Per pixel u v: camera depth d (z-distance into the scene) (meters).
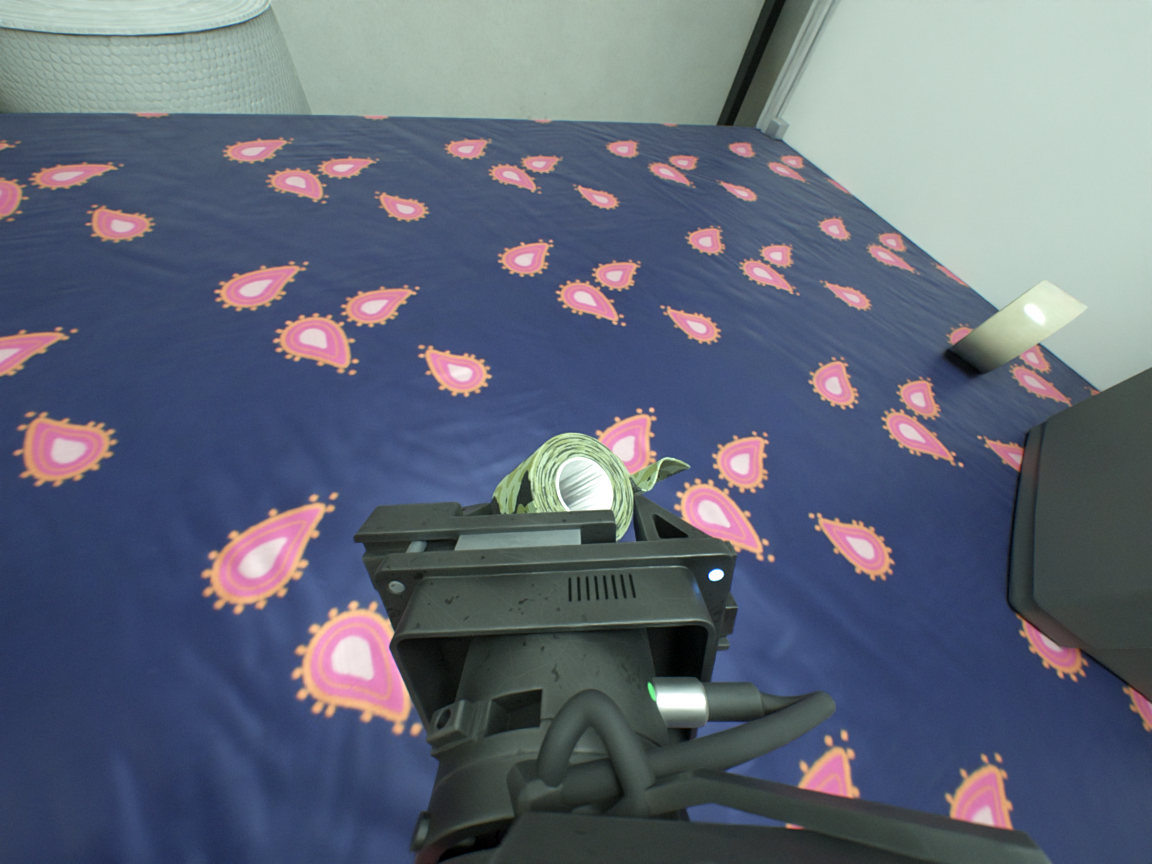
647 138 0.649
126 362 0.278
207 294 0.323
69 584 0.205
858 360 0.424
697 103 1.289
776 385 0.380
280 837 0.170
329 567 0.231
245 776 0.178
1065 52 0.431
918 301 0.514
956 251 0.565
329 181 0.435
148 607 0.205
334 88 0.908
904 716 0.240
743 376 0.379
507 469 0.284
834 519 0.309
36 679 0.183
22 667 0.184
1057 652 0.280
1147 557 0.232
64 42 0.451
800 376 0.393
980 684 0.258
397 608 0.113
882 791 0.217
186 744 0.181
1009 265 0.519
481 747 0.074
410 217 0.425
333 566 0.231
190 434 0.258
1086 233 0.452
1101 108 0.419
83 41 0.456
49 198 0.351
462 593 0.102
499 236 0.433
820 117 0.684
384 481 0.264
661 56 1.129
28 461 0.233
